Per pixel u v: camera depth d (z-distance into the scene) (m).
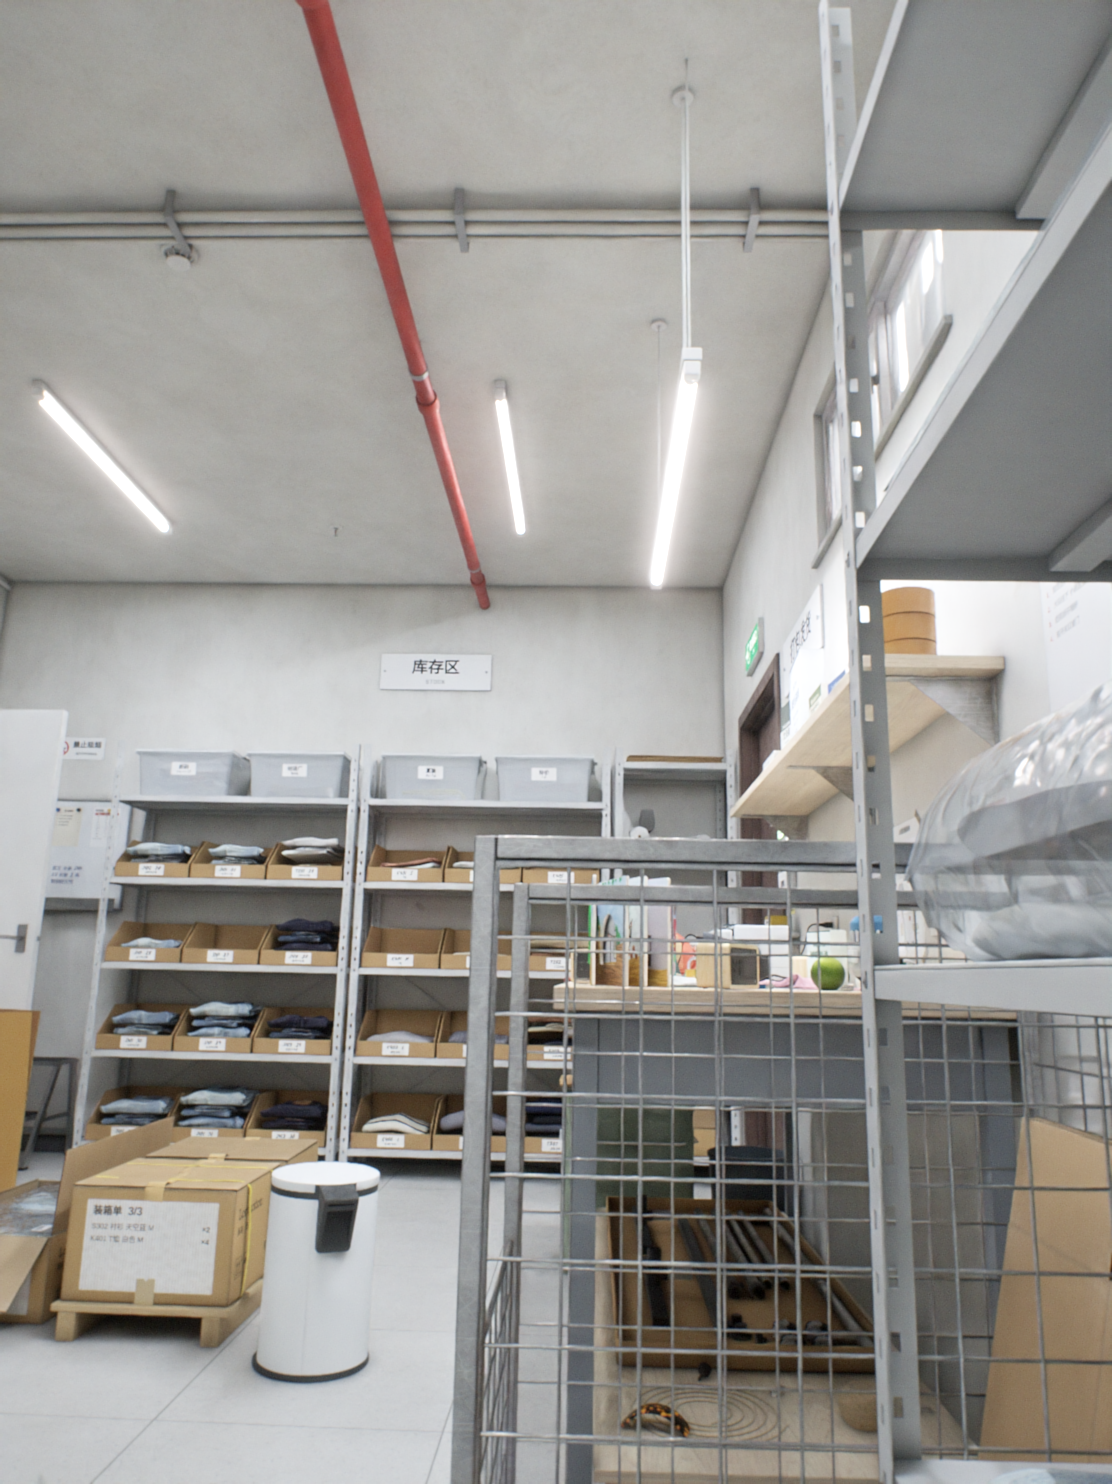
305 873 4.917
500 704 5.528
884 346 2.689
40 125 2.607
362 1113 4.854
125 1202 2.620
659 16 2.278
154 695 5.592
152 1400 2.202
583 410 3.893
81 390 3.822
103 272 3.165
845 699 1.947
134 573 5.604
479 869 1.006
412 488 4.552
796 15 2.267
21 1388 2.243
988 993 0.643
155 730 5.549
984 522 0.935
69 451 4.281
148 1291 2.572
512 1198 1.442
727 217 2.784
